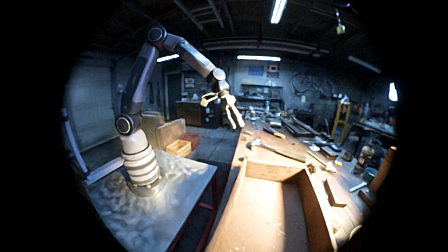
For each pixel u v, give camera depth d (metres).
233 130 3.199
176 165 0.605
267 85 3.056
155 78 3.560
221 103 0.396
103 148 1.564
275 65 3.018
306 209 0.183
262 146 0.567
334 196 0.198
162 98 4.141
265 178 0.322
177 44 0.293
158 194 0.375
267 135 0.753
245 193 0.274
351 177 0.260
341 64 2.244
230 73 3.381
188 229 0.662
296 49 1.739
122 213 0.226
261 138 0.699
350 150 1.761
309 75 2.831
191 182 0.487
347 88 2.563
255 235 0.153
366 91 2.149
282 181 0.305
